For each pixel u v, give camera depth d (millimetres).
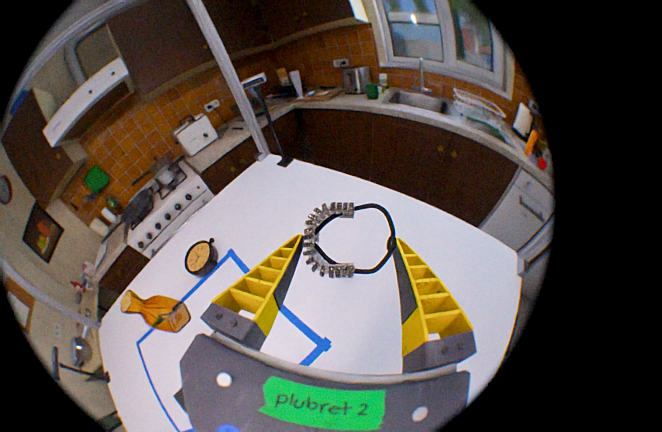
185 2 413
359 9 440
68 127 314
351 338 230
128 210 787
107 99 499
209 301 393
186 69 726
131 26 316
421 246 288
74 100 276
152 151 1046
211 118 1277
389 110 607
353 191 487
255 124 706
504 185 218
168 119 1032
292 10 612
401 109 566
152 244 759
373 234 369
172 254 578
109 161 812
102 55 392
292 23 713
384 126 706
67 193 580
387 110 616
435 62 459
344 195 490
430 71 515
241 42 834
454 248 232
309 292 335
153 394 163
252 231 523
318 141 1198
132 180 1004
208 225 621
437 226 292
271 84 1503
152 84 637
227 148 895
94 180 725
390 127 681
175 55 627
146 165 1051
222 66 491
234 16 672
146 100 773
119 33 294
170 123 1058
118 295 1102
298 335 273
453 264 212
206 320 64
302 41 1030
